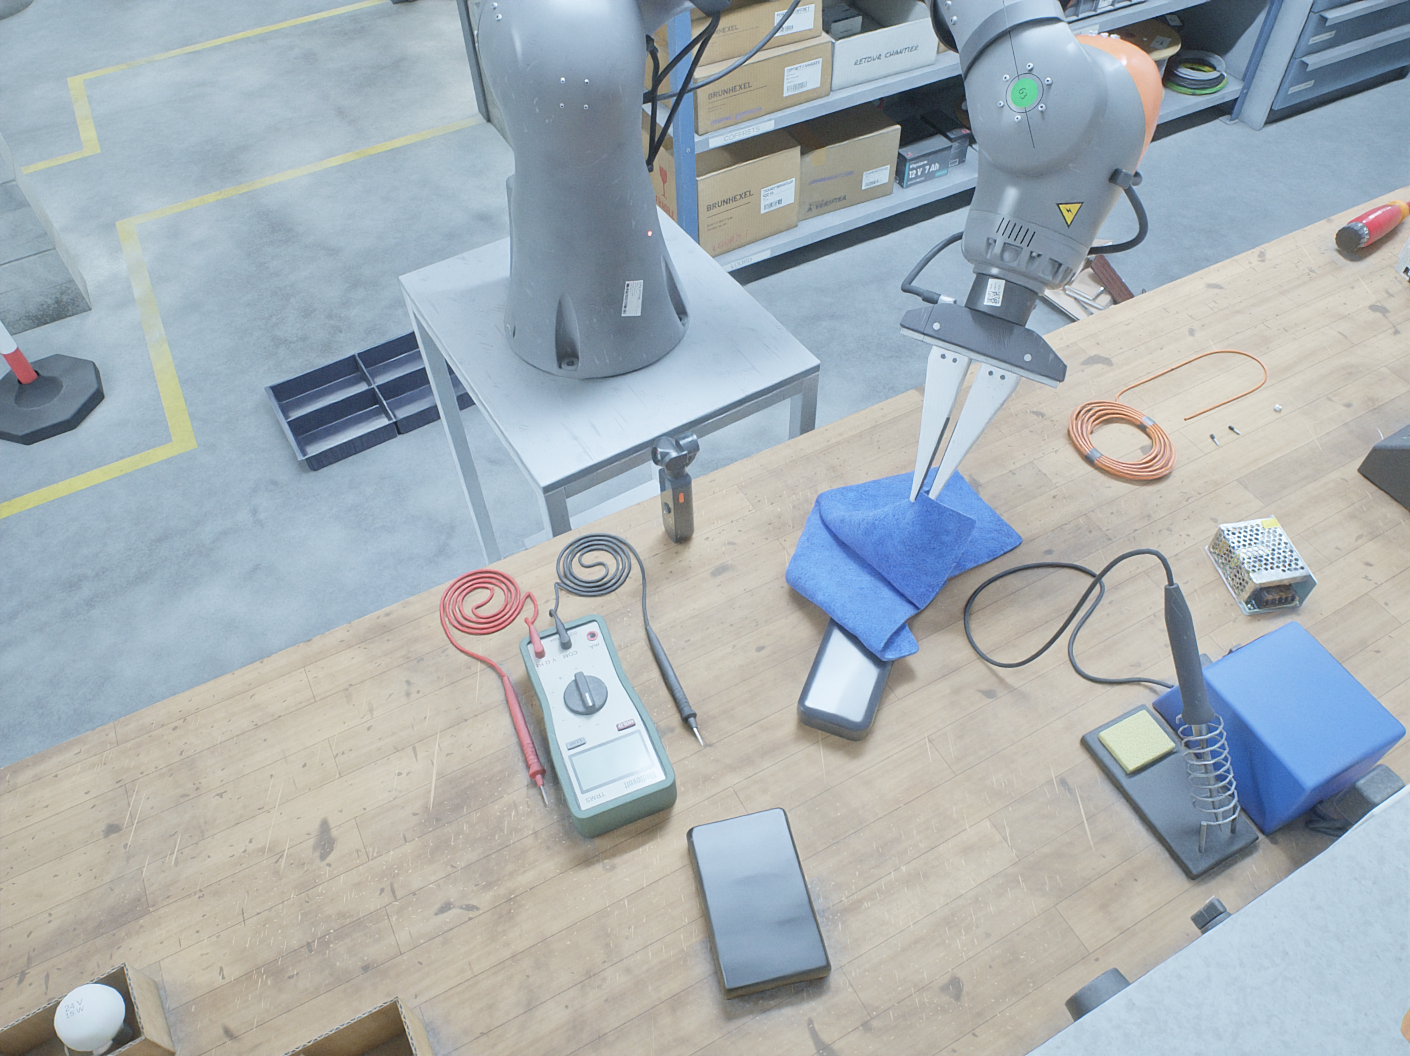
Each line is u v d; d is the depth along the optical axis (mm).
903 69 2468
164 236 2949
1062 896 788
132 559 2180
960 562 982
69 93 3538
